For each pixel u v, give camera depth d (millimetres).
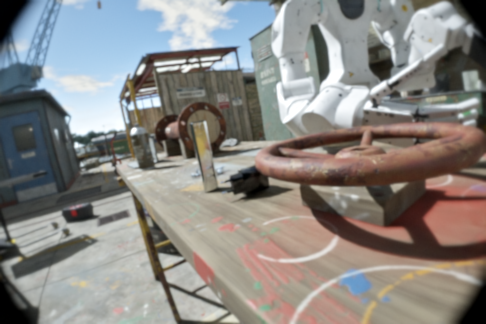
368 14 788
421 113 320
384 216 209
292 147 355
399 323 113
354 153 257
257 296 160
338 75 851
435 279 136
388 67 2102
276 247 217
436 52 271
